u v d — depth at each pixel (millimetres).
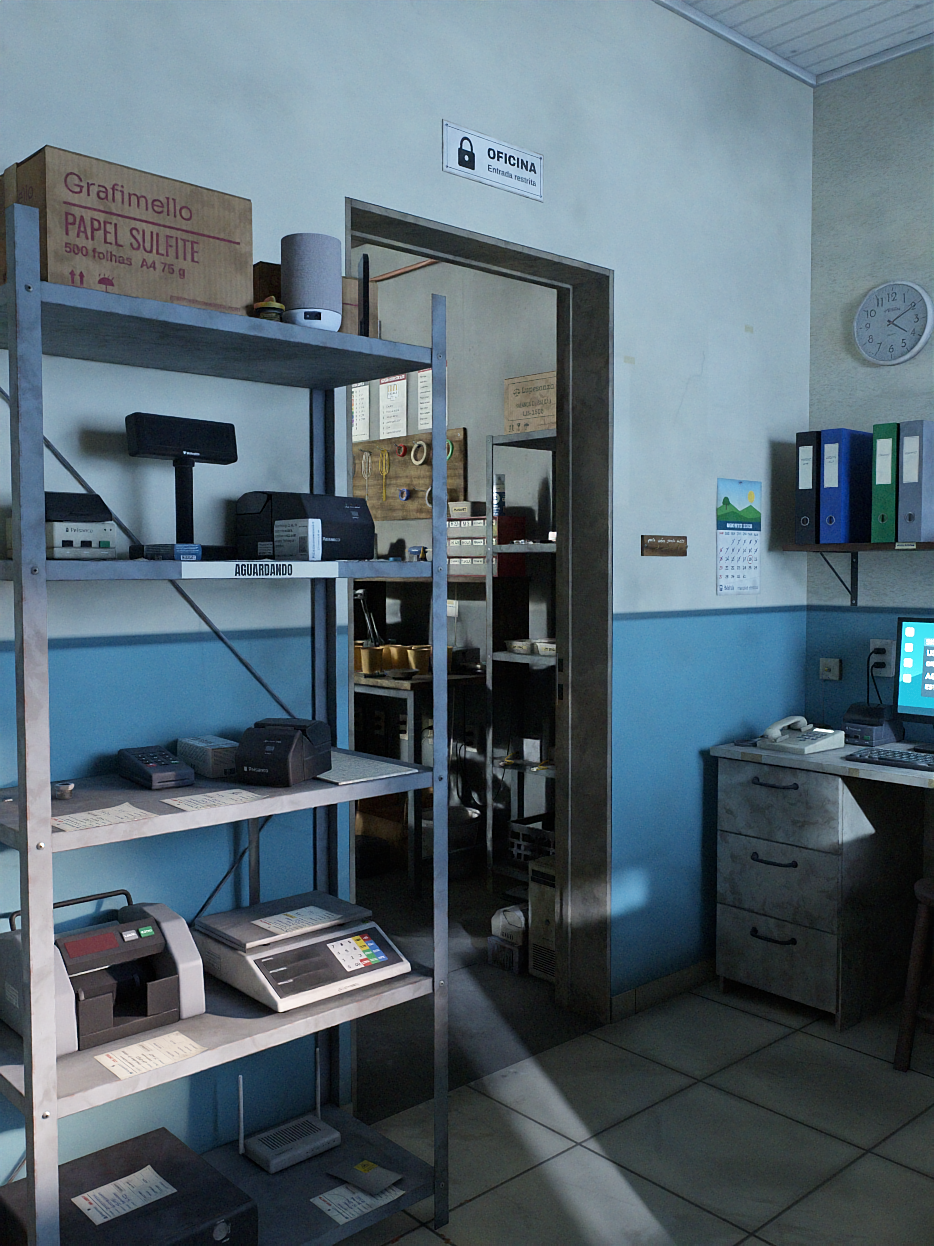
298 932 2078
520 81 2746
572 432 3116
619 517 3056
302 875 2392
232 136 2217
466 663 4637
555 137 2835
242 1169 2174
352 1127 2337
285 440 2325
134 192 1740
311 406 2366
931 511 3166
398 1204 2079
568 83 2861
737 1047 2951
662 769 3225
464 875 4536
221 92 2197
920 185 3380
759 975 3205
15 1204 1900
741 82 3368
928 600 3405
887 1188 2280
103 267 1709
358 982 2033
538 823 4704
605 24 2948
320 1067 2428
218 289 1849
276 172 2288
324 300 1923
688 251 3222
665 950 3264
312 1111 2406
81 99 2010
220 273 1851
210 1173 1996
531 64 2769
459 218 2627
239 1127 2208
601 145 2954
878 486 3219
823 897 3042
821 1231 2133
